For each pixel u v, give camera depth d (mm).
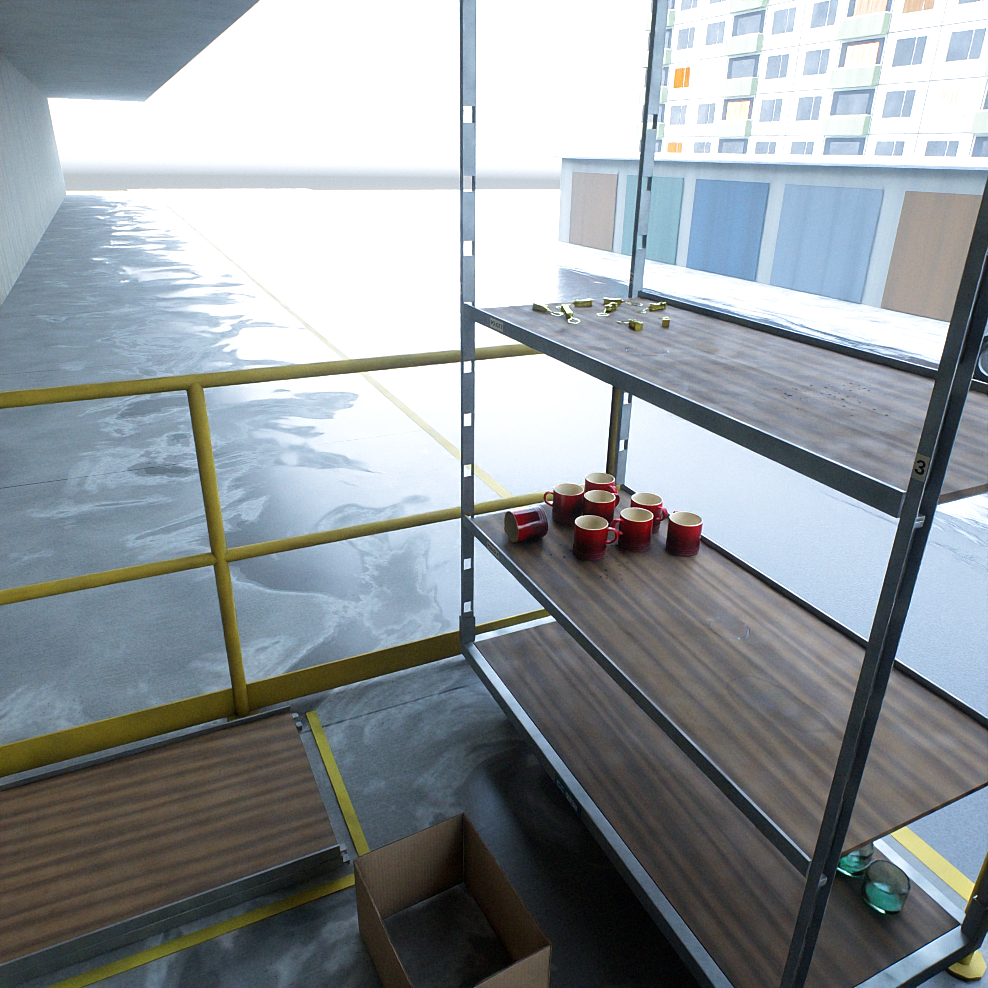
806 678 1560
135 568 2021
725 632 1706
